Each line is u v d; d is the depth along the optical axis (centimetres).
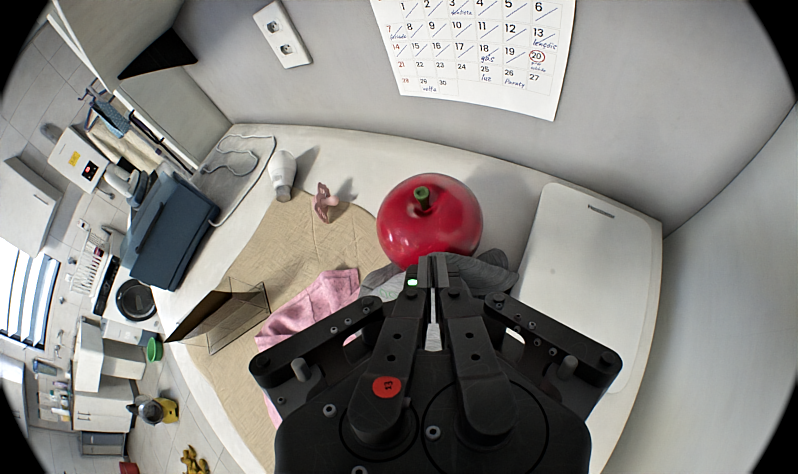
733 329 6.1
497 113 25.5
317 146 44.7
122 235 132.2
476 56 19.7
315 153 43.7
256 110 54.8
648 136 14.8
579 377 5.3
